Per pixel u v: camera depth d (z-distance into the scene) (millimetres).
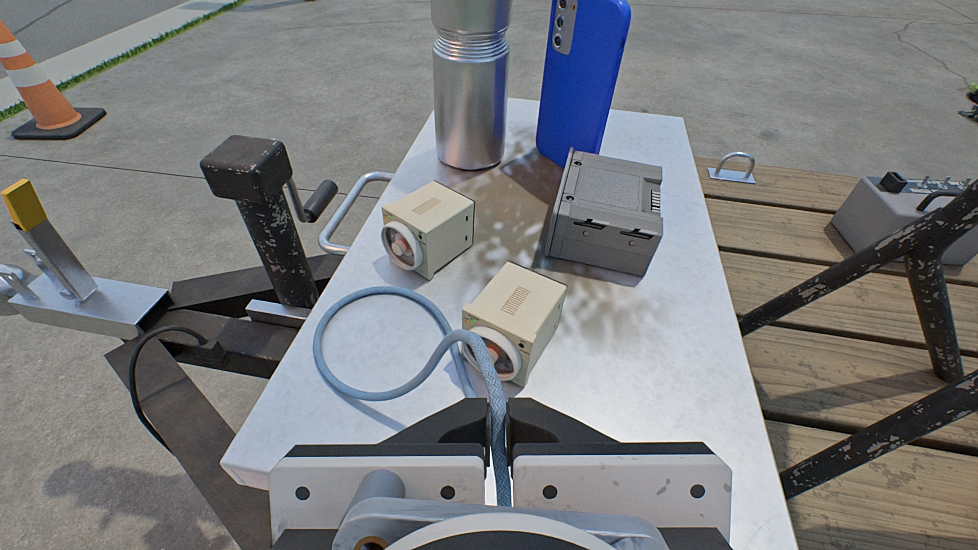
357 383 288
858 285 725
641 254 349
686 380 299
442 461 91
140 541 845
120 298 648
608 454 93
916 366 616
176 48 2705
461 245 370
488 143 446
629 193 368
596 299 347
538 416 143
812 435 539
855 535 464
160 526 863
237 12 3231
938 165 1805
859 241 768
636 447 96
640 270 361
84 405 1042
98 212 1560
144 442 980
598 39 373
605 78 384
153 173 1736
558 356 309
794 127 2029
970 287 732
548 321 282
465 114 420
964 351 644
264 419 269
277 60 2575
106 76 2400
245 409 1037
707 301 350
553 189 448
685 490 89
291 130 1986
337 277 353
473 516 65
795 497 488
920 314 513
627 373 301
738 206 866
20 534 852
